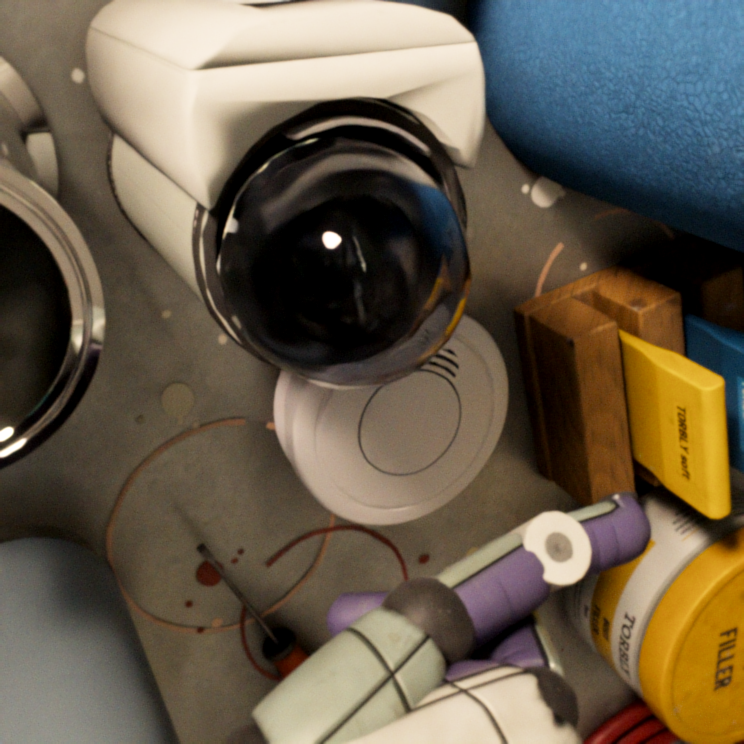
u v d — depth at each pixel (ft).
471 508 1.733
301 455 1.423
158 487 1.468
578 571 0.753
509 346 1.642
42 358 0.954
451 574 0.729
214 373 1.440
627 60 1.104
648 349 1.487
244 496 1.534
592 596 1.797
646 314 1.520
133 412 1.409
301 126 0.900
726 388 1.522
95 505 1.436
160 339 1.387
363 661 0.664
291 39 0.845
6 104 1.119
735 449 1.560
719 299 1.572
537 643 0.739
